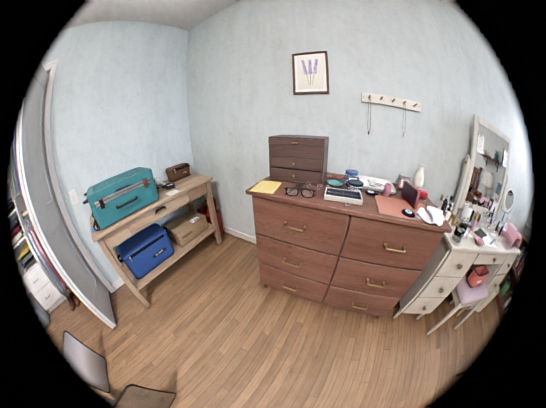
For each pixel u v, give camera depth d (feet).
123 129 2.895
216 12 2.702
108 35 1.100
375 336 2.047
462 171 1.682
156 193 3.036
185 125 4.807
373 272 2.014
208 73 3.772
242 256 4.844
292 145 2.550
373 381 1.058
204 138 4.776
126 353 1.225
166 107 3.952
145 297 2.946
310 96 2.923
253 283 3.888
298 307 3.166
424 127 1.984
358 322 2.513
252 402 1.077
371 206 1.900
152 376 1.037
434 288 1.508
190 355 1.869
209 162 5.055
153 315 2.531
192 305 3.090
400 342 1.631
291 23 2.288
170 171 4.077
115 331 1.592
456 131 1.534
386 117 2.356
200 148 5.033
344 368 1.583
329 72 2.525
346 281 2.325
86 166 2.090
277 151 2.710
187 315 2.799
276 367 1.836
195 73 3.972
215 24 2.938
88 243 2.180
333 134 3.024
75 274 1.275
